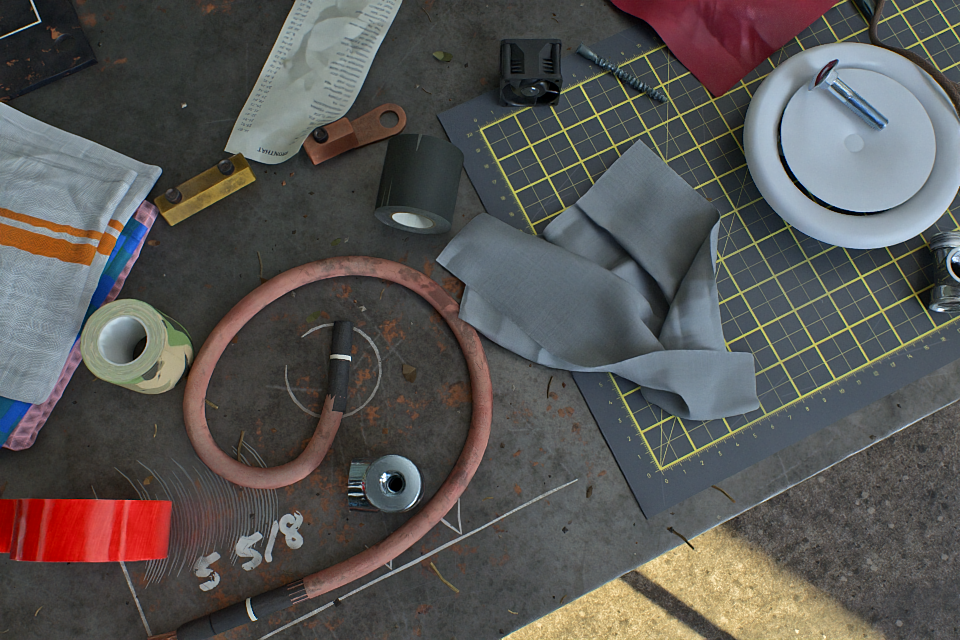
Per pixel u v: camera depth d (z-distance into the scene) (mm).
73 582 521
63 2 602
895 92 548
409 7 608
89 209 554
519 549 526
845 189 534
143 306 508
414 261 567
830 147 543
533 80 558
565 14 607
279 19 606
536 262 548
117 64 598
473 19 606
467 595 520
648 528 529
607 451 539
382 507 482
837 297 559
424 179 526
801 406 543
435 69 597
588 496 531
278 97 588
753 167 540
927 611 1335
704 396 522
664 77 594
